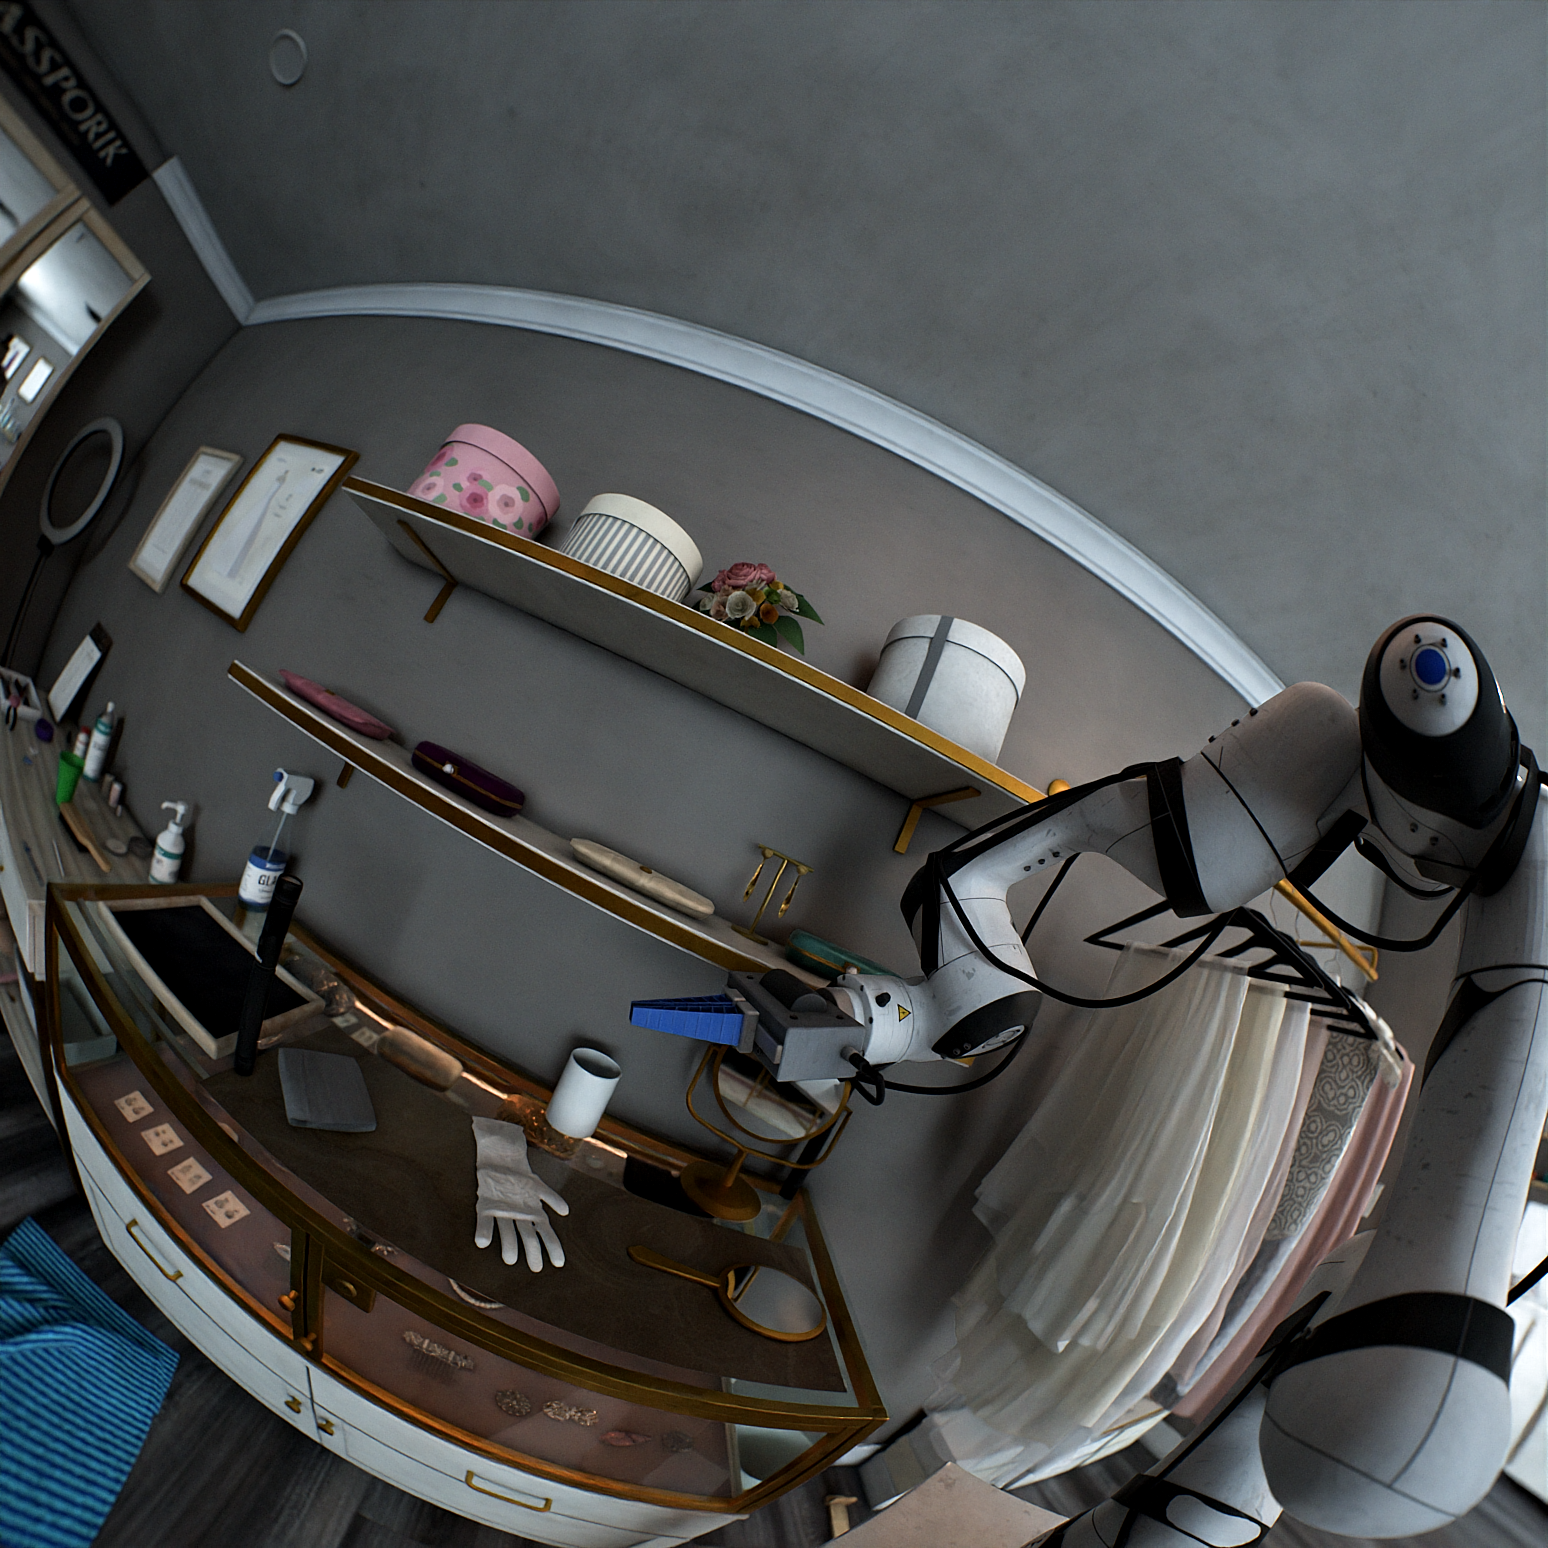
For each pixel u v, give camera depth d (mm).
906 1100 780
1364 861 995
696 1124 743
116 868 509
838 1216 741
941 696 626
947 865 449
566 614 734
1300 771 206
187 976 373
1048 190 337
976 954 391
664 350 899
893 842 832
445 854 757
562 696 807
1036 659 906
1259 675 932
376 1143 393
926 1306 723
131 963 306
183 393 790
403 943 730
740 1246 519
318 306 848
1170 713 932
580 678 814
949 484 940
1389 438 262
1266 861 225
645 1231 482
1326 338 232
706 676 730
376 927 727
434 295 855
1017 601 918
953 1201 761
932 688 632
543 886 768
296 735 747
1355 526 463
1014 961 382
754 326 826
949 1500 125
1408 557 389
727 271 709
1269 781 221
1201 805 257
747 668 629
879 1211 748
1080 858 865
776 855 733
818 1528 333
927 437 904
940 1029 400
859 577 887
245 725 735
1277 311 271
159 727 702
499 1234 373
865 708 599
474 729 786
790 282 697
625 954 768
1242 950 594
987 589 914
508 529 672
